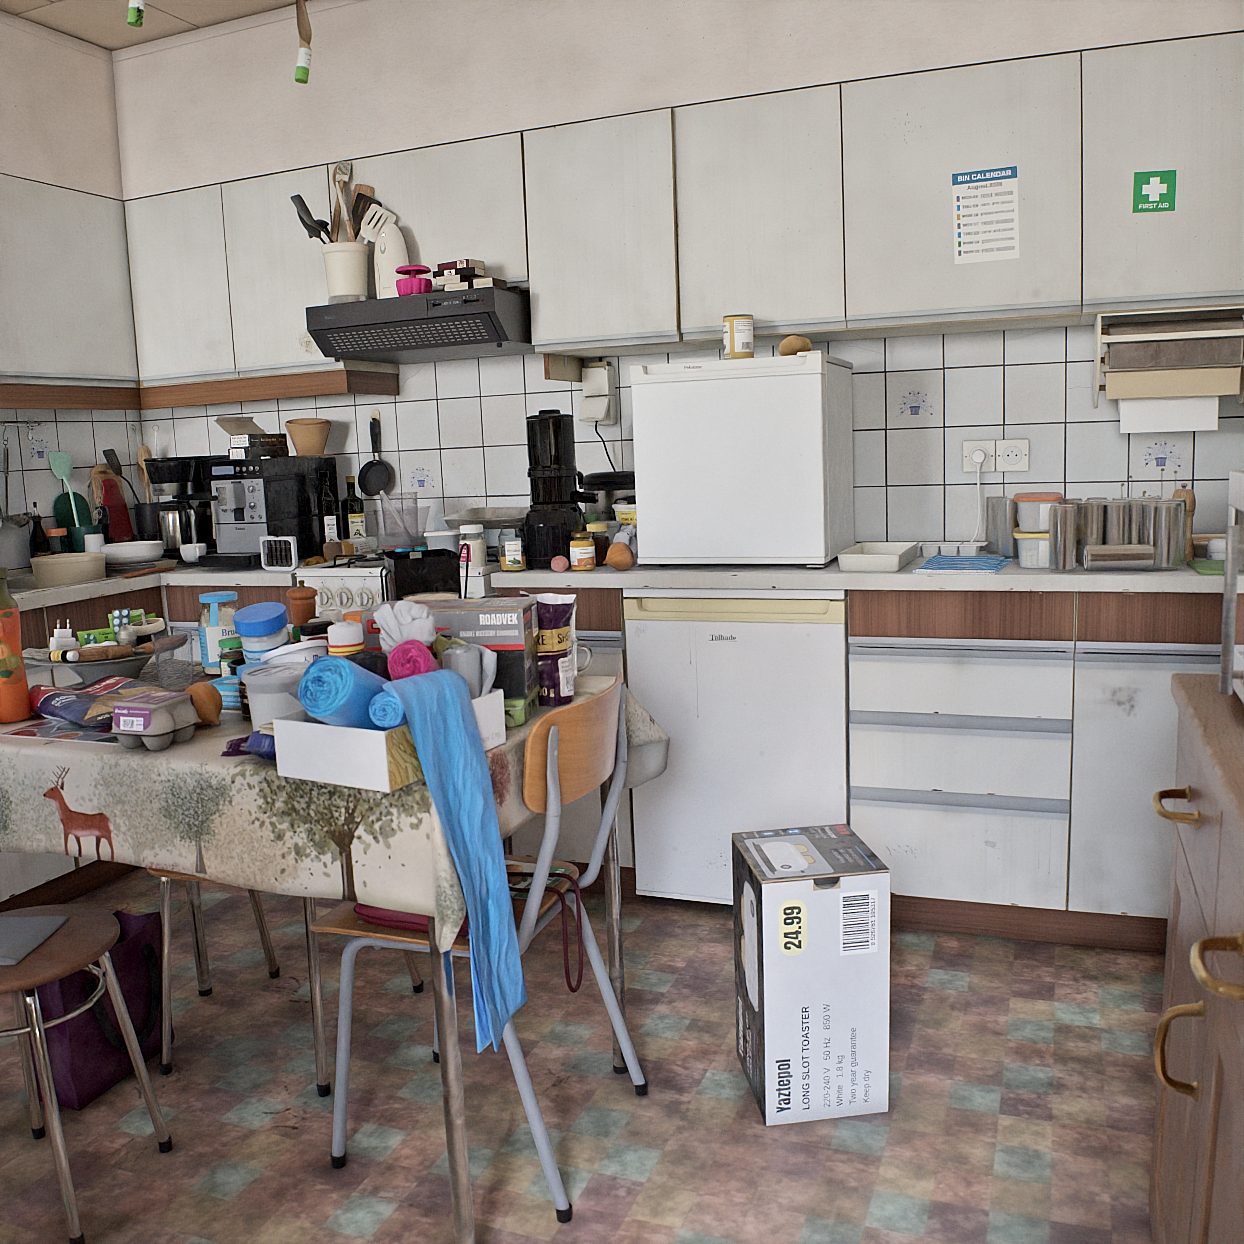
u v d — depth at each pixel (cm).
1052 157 250.9
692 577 269.7
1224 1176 96.0
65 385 331.6
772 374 262.3
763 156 274.4
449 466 356.7
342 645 161.7
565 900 190.2
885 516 309.6
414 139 307.8
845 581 256.4
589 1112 201.3
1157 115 241.6
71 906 189.9
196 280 342.3
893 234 266.4
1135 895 246.0
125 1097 210.3
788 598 263.7
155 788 159.7
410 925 174.5
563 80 289.6
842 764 265.5
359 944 179.8
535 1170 185.1
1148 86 241.2
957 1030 223.2
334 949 273.5
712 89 276.2
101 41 331.5
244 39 322.4
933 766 258.1
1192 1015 113.3
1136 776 242.0
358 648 162.9
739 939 209.5
